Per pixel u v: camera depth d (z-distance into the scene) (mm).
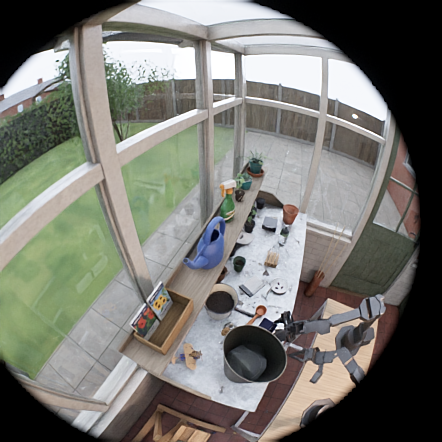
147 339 638
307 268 1995
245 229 1499
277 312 1015
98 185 500
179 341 644
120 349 591
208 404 1254
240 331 727
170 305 742
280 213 1645
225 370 715
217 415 1159
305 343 1570
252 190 1308
